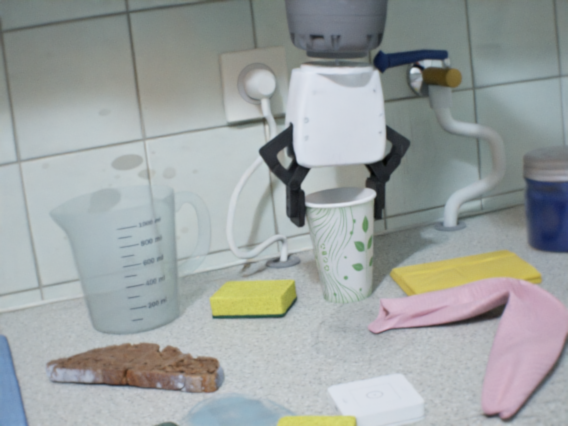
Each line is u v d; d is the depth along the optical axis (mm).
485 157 1280
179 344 931
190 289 1105
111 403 804
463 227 1225
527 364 723
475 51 1244
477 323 889
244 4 1125
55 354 938
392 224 1250
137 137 1113
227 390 807
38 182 1083
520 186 1309
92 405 804
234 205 1091
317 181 1202
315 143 954
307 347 885
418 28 1209
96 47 1076
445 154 1257
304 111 943
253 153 1166
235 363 866
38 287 1107
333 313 969
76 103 1080
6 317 1074
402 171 1240
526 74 1279
